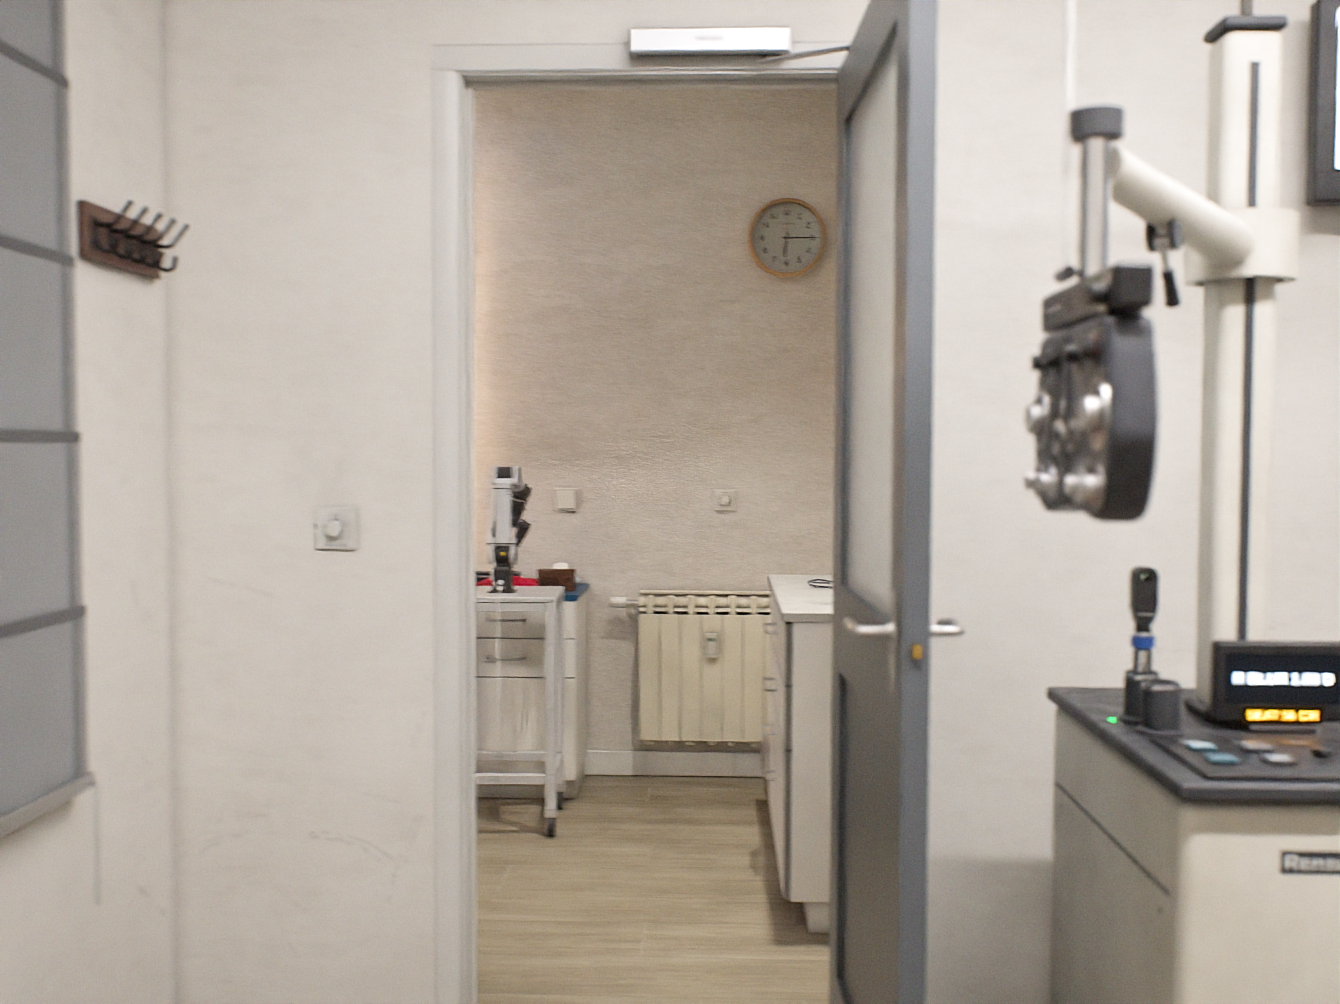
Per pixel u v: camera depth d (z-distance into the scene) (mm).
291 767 2657
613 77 2609
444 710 2640
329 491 2630
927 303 1788
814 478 4973
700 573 5005
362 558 2633
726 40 2515
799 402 4963
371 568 2633
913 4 1770
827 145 4917
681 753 5023
